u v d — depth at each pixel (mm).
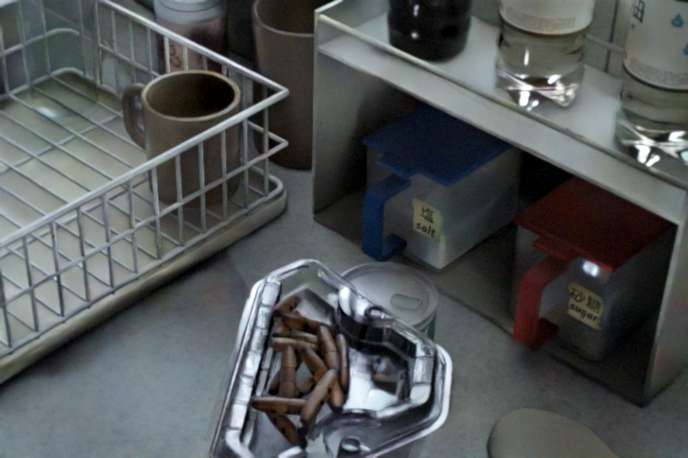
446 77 986
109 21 1447
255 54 1192
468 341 1046
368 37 1027
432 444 957
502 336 1052
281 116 1200
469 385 1006
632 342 1041
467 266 1112
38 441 949
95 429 960
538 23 949
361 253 1132
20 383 996
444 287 1089
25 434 954
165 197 1128
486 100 1009
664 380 995
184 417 972
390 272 1035
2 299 963
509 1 957
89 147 1243
